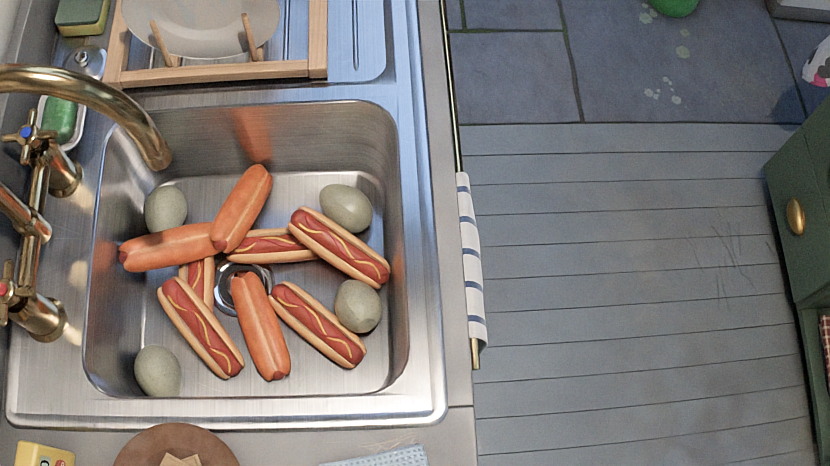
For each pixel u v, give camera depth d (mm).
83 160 862
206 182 1031
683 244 1800
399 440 748
